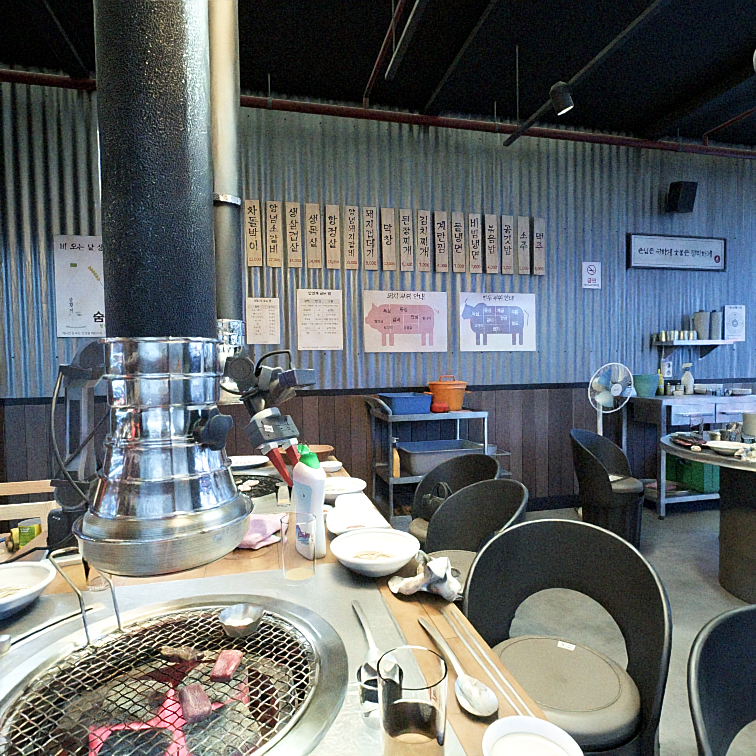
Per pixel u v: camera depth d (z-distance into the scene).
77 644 0.658
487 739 0.455
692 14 2.474
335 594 0.796
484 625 1.214
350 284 3.255
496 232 3.463
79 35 2.553
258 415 1.011
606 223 3.686
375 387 3.317
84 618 0.662
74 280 2.853
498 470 2.004
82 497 0.944
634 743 0.935
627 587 1.139
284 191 3.126
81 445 0.958
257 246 3.084
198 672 0.654
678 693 1.612
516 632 1.994
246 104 2.875
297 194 3.143
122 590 0.823
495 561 1.253
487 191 3.454
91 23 2.467
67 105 2.832
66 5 2.342
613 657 1.814
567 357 3.656
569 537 1.252
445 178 3.386
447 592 0.758
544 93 3.177
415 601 0.767
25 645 0.663
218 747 0.527
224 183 1.413
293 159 3.141
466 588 1.172
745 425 2.655
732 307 3.975
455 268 3.400
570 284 3.636
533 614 2.134
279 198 3.129
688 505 3.700
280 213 3.111
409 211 3.309
